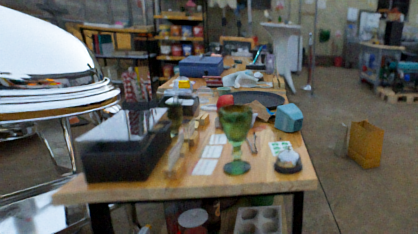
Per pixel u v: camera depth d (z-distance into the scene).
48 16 3.623
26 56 0.959
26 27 1.006
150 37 4.589
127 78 0.858
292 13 8.301
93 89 1.077
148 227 0.887
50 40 1.023
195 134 0.932
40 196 1.342
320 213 1.900
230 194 0.725
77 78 1.044
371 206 2.020
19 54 0.952
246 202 1.440
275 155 0.884
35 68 0.963
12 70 0.934
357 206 2.006
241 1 7.982
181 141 0.831
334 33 8.758
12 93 0.919
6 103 0.909
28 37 0.987
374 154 2.545
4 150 2.430
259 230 1.192
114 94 1.152
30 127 1.106
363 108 4.468
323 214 1.892
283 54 4.847
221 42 4.510
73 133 2.773
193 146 0.904
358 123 2.695
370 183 2.315
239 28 7.715
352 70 8.320
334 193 2.135
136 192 0.667
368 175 2.438
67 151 1.428
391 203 2.075
